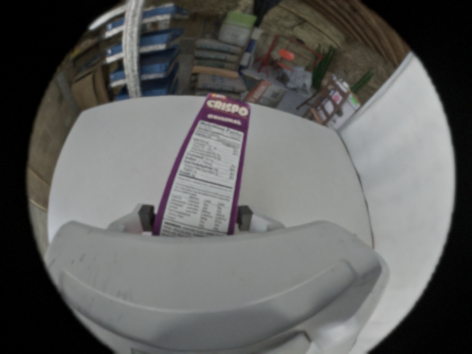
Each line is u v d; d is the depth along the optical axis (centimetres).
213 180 10.8
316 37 192.6
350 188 45.2
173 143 28.5
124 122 25.9
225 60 120.5
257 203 29.1
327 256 5.2
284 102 205.0
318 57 257.5
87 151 18.7
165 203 8.8
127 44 20.9
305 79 234.7
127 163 22.8
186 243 5.3
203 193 10.1
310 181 37.4
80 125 18.9
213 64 117.7
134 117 27.6
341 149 55.9
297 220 30.5
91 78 34.3
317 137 50.2
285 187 33.3
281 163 36.2
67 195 12.2
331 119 117.6
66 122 35.0
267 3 52.1
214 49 99.1
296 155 39.9
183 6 87.9
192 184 10.1
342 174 46.4
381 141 37.6
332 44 198.6
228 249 5.5
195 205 9.6
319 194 36.6
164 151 27.0
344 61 212.7
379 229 37.9
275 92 109.8
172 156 27.2
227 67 125.0
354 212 40.4
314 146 46.1
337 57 228.2
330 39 179.2
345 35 136.8
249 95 123.6
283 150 38.7
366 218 42.8
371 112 40.6
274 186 32.3
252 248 5.8
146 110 29.7
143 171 23.7
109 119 24.4
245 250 5.6
